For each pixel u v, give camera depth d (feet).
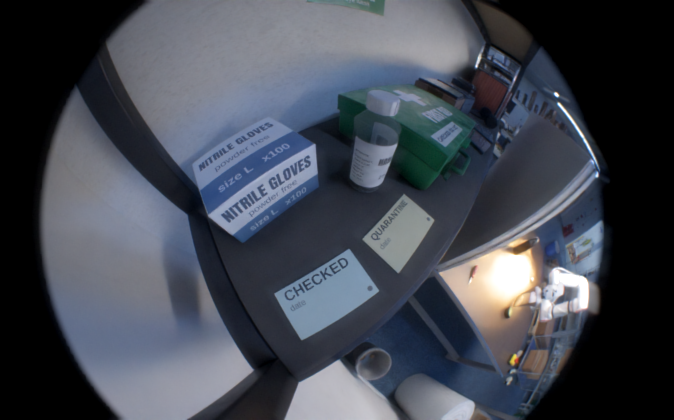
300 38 0.492
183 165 0.672
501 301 1.772
